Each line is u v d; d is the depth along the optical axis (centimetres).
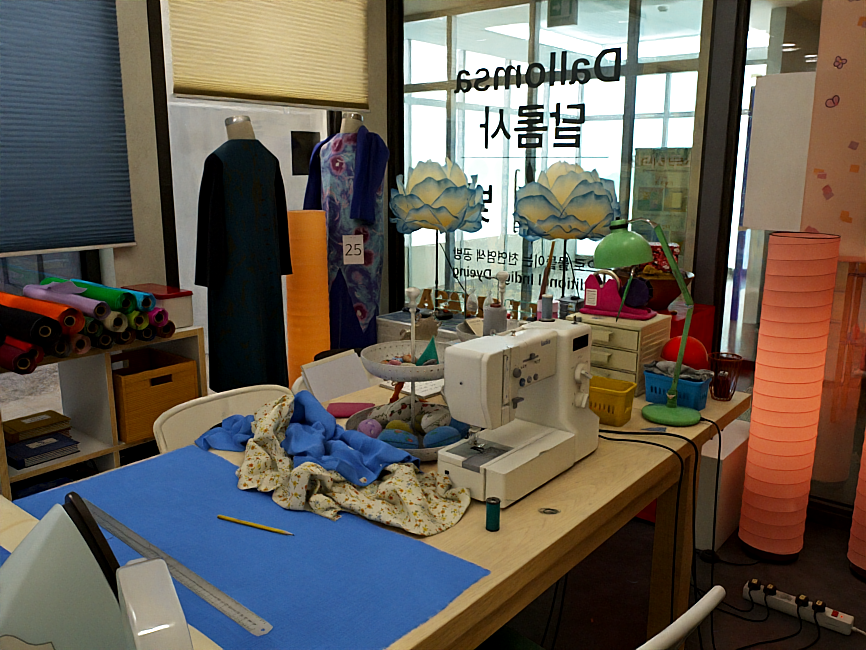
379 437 163.5
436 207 342.7
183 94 301.2
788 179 281.5
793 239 238.0
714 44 286.2
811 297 239.3
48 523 46.9
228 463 160.8
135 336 255.4
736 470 274.9
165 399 272.6
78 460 251.8
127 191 290.2
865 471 246.3
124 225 291.2
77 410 275.0
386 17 389.0
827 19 256.8
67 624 45.7
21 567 45.5
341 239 364.0
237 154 298.4
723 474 262.6
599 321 211.8
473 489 142.5
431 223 350.6
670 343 210.2
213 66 311.8
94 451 256.3
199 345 282.4
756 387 257.1
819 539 278.0
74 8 265.0
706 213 298.7
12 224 258.9
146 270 304.1
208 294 320.6
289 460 154.7
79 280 287.4
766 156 285.2
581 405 162.0
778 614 231.2
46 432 263.2
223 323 309.1
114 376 261.1
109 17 275.4
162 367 270.7
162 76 297.2
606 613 231.5
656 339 213.9
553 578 135.1
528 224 306.1
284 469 153.3
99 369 257.8
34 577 45.3
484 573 117.8
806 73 271.8
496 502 130.3
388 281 419.1
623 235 186.1
